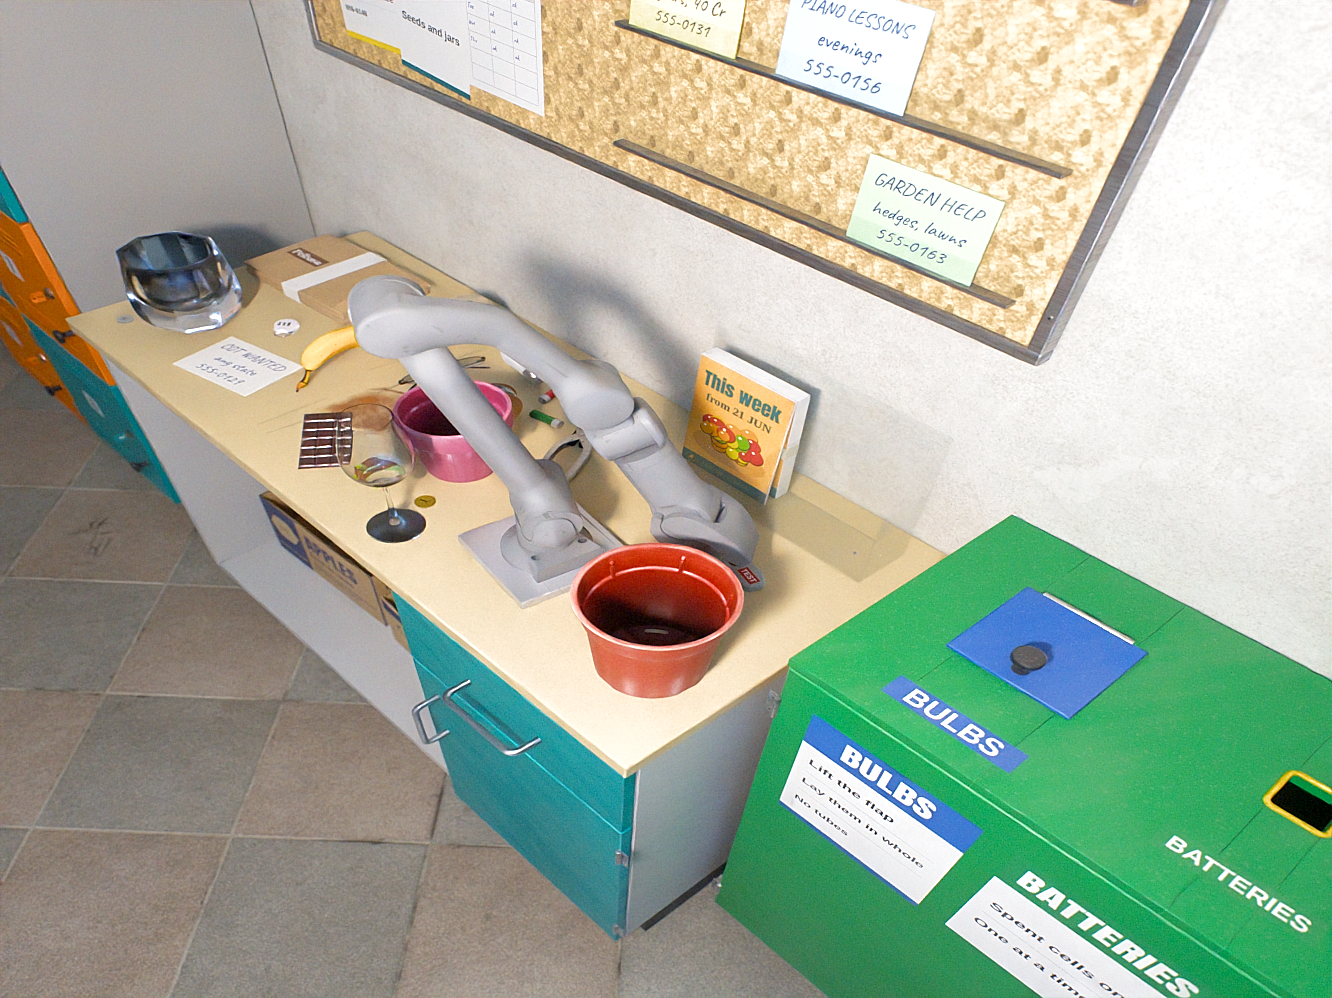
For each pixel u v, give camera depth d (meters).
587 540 1.253
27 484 2.515
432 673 1.400
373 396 1.513
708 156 1.157
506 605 1.223
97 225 1.762
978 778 0.928
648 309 1.443
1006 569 1.125
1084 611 1.084
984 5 0.840
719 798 1.416
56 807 1.882
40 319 2.064
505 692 1.199
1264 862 0.877
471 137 1.483
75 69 1.576
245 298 1.696
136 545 2.378
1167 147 0.826
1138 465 1.034
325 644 2.060
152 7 1.585
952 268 1.009
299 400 1.500
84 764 1.950
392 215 1.789
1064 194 0.892
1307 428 0.889
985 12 0.842
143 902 1.758
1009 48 0.847
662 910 1.718
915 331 1.129
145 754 1.971
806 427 1.361
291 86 1.756
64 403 2.535
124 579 2.299
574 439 1.438
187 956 1.694
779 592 1.255
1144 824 0.900
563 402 1.034
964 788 0.944
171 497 2.294
